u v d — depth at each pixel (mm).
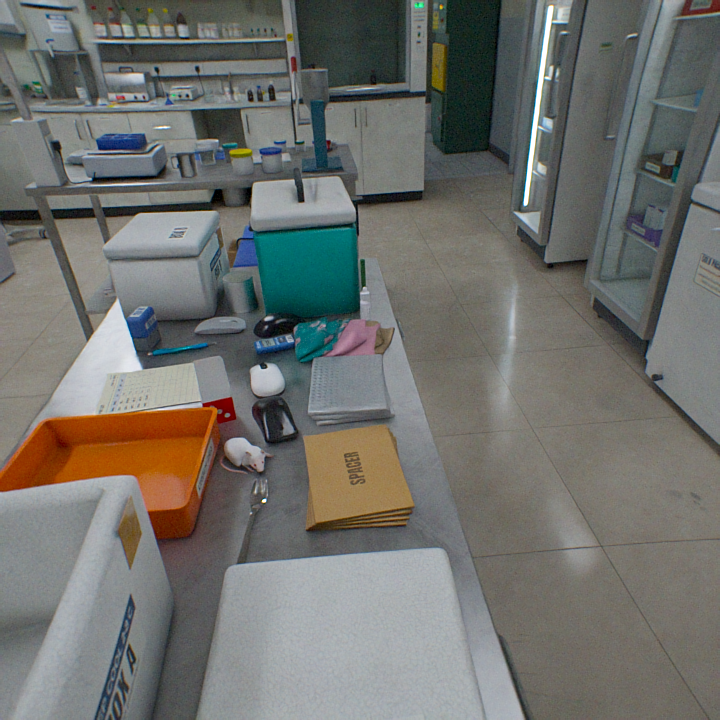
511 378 2675
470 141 6848
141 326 1215
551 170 3427
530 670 1516
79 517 594
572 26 3069
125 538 552
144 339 1232
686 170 2218
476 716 538
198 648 657
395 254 4147
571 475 2111
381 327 1299
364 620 619
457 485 2086
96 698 471
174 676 633
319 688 563
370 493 818
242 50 5152
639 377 2638
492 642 646
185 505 764
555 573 1757
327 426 989
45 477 913
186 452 944
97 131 4804
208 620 685
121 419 950
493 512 1970
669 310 2370
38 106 4702
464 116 6702
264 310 1404
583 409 2448
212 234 1439
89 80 5181
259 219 1222
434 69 6913
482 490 2060
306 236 1254
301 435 971
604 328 3046
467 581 712
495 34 6327
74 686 435
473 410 2473
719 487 2043
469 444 2280
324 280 1312
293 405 1049
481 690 604
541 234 3625
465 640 600
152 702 601
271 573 676
